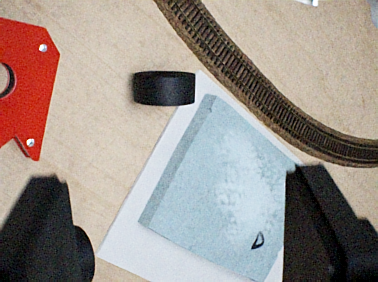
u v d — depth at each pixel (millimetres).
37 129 465
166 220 571
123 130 544
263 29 638
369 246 80
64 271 106
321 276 85
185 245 595
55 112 493
